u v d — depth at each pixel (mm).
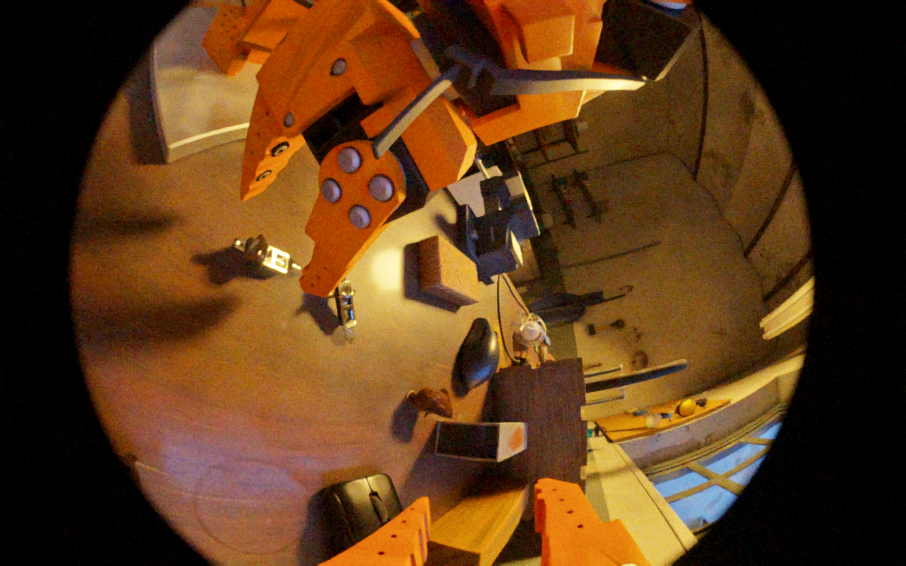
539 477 250
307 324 128
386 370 177
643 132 1948
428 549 108
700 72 618
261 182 78
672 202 1801
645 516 129
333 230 56
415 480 158
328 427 116
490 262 411
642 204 2052
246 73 81
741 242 1046
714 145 1033
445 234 348
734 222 1110
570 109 53
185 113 50
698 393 925
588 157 2536
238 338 87
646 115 1726
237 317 90
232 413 70
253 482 59
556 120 60
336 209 52
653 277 1694
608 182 2453
